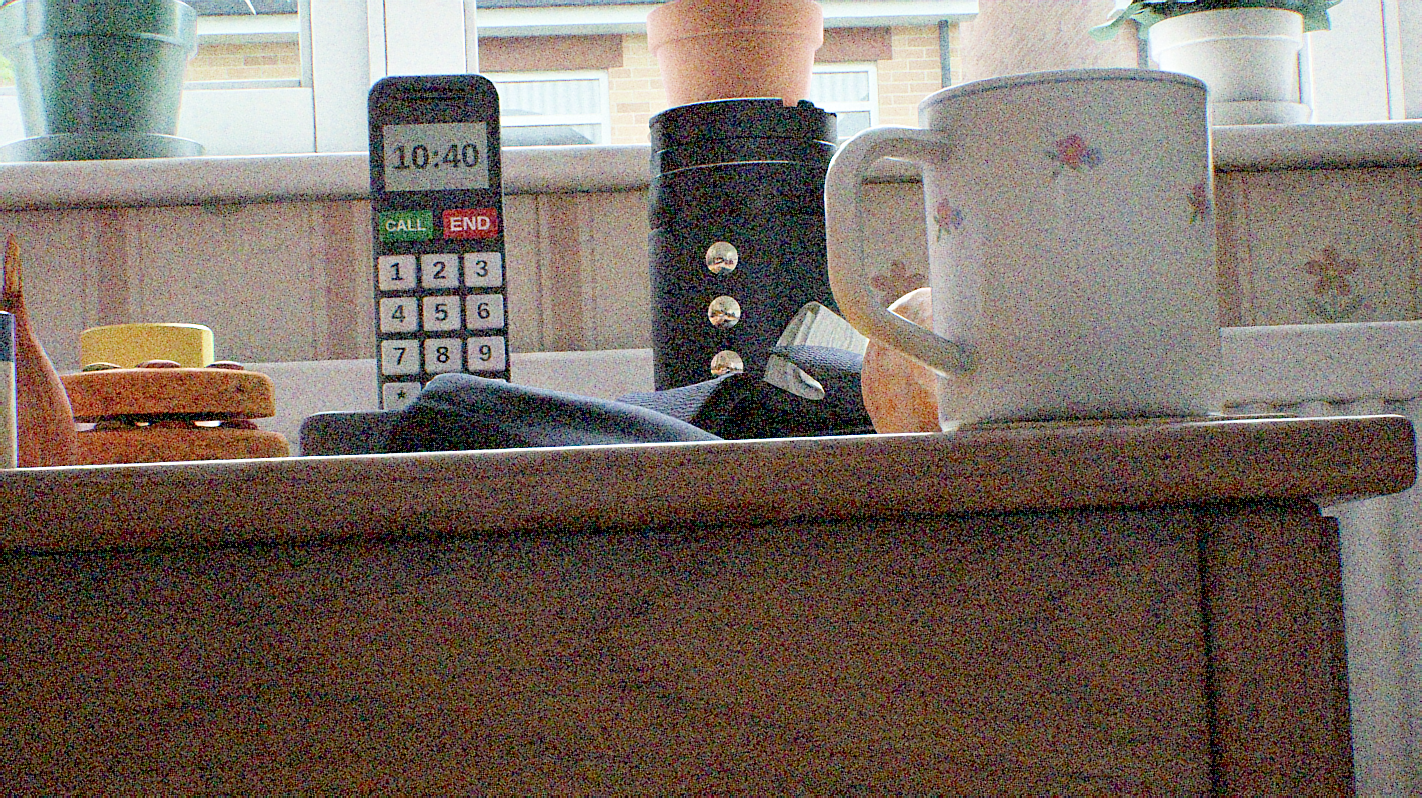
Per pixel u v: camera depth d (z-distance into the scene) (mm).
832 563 781
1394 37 2063
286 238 1787
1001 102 817
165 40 1820
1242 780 779
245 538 747
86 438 1025
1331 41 2059
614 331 1798
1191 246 821
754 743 775
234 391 1036
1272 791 779
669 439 979
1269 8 1867
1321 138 1814
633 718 773
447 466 749
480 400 986
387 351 1174
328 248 1788
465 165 1184
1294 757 780
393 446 973
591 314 1798
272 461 748
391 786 767
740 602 778
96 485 742
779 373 1159
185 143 1818
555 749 771
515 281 1796
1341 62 2058
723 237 1168
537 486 750
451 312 1177
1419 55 2083
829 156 1193
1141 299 810
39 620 763
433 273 1178
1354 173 1844
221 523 744
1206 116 835
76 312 1773
